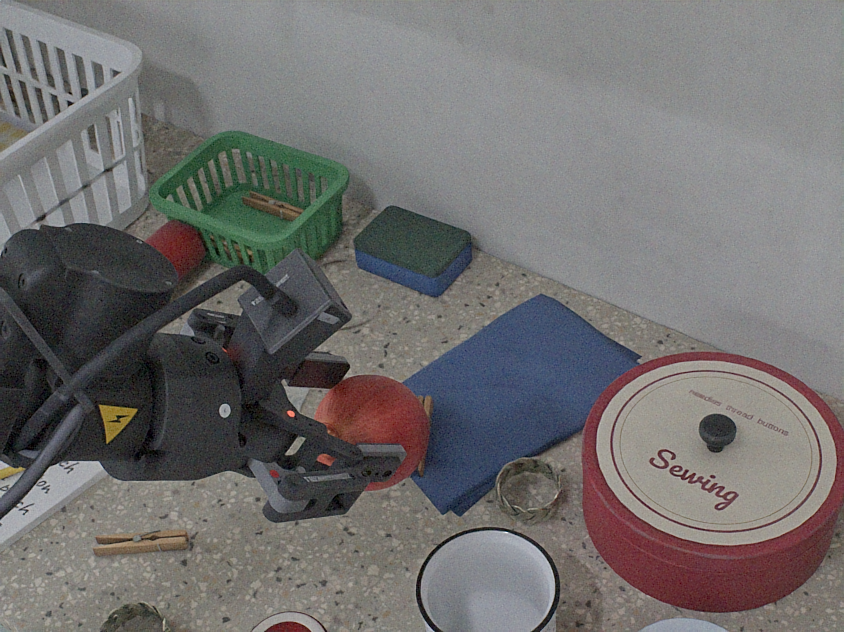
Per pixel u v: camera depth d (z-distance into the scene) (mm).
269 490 573
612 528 767
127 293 484
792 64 744
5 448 508
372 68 1009
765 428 793
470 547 748
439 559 737
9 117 1283
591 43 839
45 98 1211
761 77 765
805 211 810
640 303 979
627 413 815
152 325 486
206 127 1239
